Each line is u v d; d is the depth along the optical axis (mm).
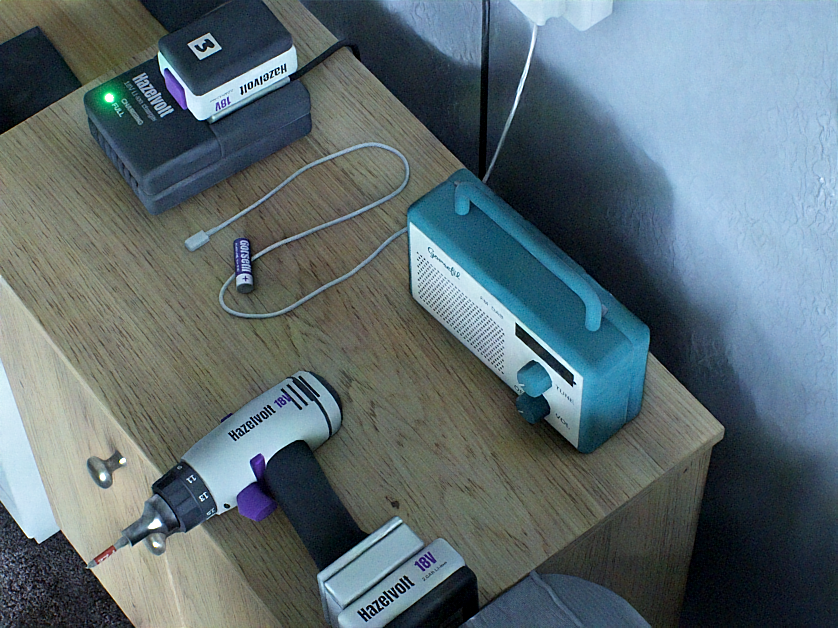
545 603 1559
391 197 1870
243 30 1836
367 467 1723
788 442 1828
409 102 2115
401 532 1607
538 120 1896
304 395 1696
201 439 1686
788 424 1810
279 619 1650
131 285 1826
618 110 1761
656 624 2011
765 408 1830
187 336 1796
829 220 1577
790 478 1862
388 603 1572
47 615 2494
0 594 2510
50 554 2539
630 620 1566
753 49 1537
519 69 1873
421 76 2057
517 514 1696
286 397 1692
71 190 1884
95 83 1952
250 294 1819
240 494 1669
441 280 1733
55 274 1834
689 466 1773
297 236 1847
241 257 1821
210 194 1878
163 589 2068
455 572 1587
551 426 1741
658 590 1945
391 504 1704
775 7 1483
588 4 1644
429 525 1692
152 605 2173
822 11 1438
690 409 1747
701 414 1744
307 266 1833
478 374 1770
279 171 1891
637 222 1843
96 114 1856
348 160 1896
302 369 1776
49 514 2505
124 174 1866
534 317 1650
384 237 1849
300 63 1960
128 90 1866
